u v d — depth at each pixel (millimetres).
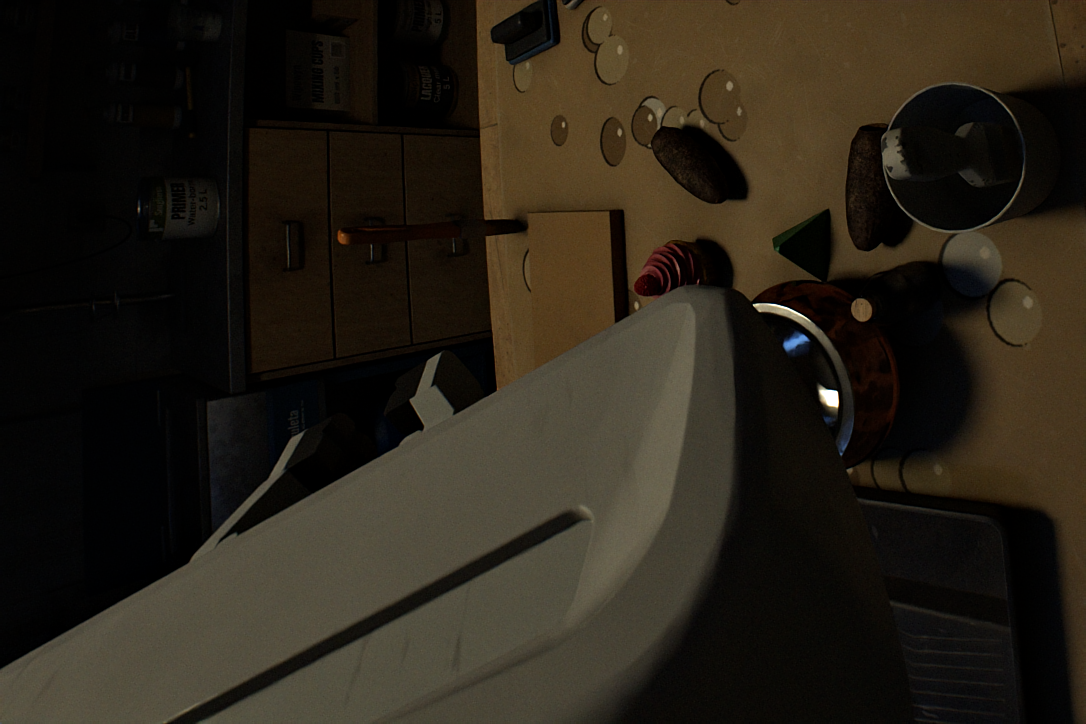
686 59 676
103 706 86
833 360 447
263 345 1537
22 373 1550
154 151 1882
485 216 867
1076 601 421
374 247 1816
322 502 108
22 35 1674
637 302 692
